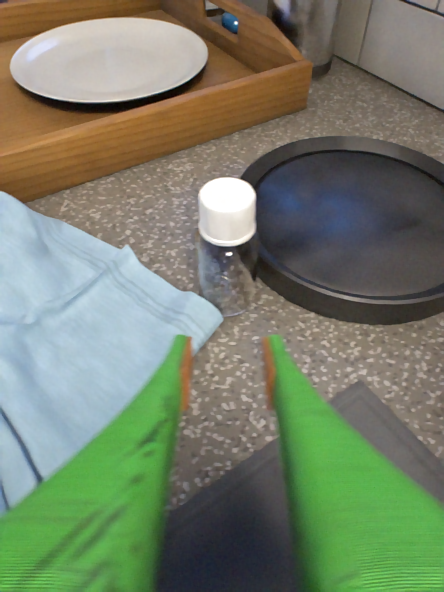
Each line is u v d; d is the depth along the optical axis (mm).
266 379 103
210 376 253
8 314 272
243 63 492
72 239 320
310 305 277
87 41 507
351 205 326
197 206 349
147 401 82
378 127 427
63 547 51
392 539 52
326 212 321
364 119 436
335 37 472
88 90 438
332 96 466
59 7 535
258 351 264
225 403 242
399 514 56
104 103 403
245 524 203
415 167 360
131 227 333
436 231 309
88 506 57
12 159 321
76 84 446
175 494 212
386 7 447
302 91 431
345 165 359
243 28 466
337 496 59
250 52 473
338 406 241
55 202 351
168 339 256
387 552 50
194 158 391
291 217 317
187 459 223
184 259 312
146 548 57
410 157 362
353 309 266
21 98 440
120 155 367
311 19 438
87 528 53
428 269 286
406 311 266
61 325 271
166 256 314
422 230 309
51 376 248
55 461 214
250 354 262
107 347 262
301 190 337
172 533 200
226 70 483
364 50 490
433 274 283
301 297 277
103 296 287
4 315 271
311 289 267
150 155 383
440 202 329
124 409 80
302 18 437
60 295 281
